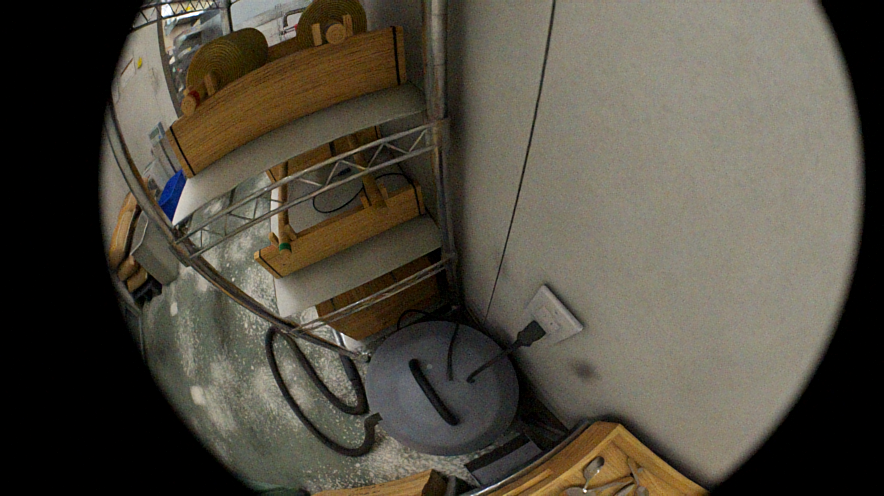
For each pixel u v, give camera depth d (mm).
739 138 65
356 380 566
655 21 80
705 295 97
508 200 266
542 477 146
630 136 122
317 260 419
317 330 690
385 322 624
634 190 132
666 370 129
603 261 174
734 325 74
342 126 242
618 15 95
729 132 69
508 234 300
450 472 367
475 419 283
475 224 376
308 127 242
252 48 227
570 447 190
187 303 466
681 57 78
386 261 445
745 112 58
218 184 163
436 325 477
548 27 137
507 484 153
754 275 64
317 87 252
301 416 387
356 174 236
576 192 177
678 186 104
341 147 646
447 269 514
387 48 280
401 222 512
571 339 256
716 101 71
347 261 433
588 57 124
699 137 85
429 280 594
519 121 202
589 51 121
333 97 275
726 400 59
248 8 796
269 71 194
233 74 192
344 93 282
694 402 93
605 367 210
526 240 265
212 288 624
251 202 1088
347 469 285
